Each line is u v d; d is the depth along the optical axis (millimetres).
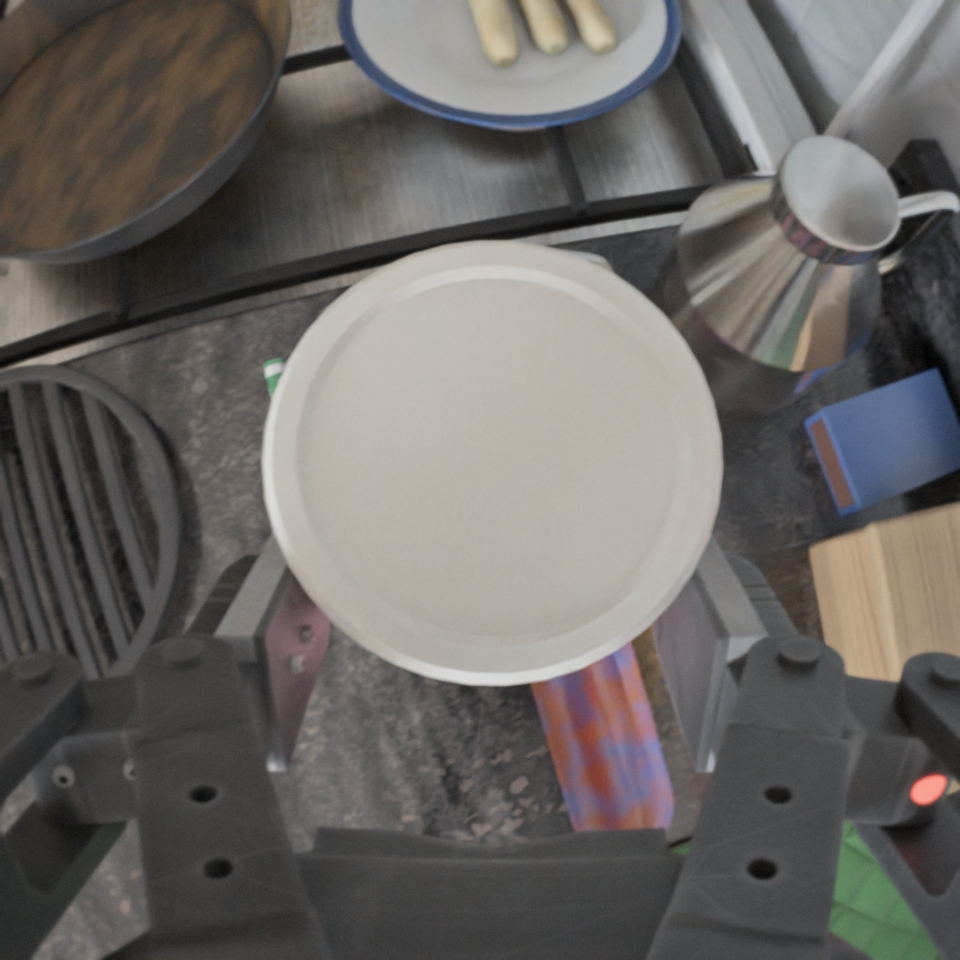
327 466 112
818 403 379
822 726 77
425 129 463
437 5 422
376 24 411
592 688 347
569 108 395
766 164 401
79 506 353
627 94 395
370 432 113
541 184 455
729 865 54
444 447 112
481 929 56
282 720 104
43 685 83
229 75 418
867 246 245
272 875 54
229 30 425
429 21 420
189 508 371
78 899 335
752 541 367
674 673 119
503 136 461
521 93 403
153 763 65
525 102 399
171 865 54
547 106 397
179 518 354
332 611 107
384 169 457
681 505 109
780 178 251
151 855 55
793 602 361
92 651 343
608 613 106
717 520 369
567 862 63
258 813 60
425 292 117
